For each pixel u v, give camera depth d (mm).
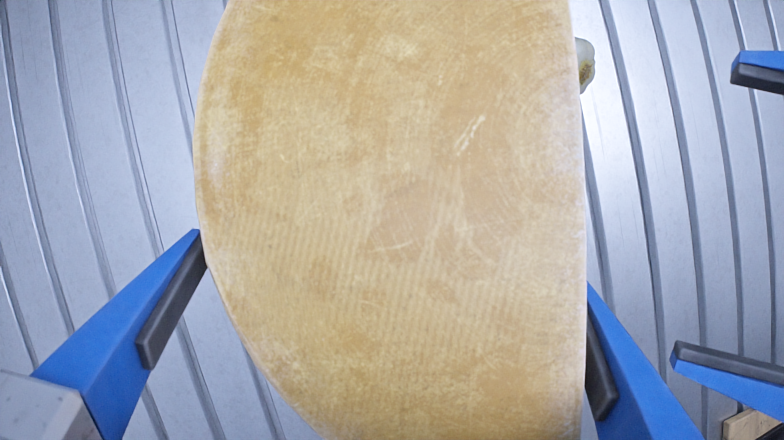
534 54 79
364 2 82
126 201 358
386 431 81
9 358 359
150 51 348
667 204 401
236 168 83
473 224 79
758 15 394
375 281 81
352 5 82
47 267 357
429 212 80
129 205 359
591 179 397
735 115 401
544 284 79
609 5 380
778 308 428
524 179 79
